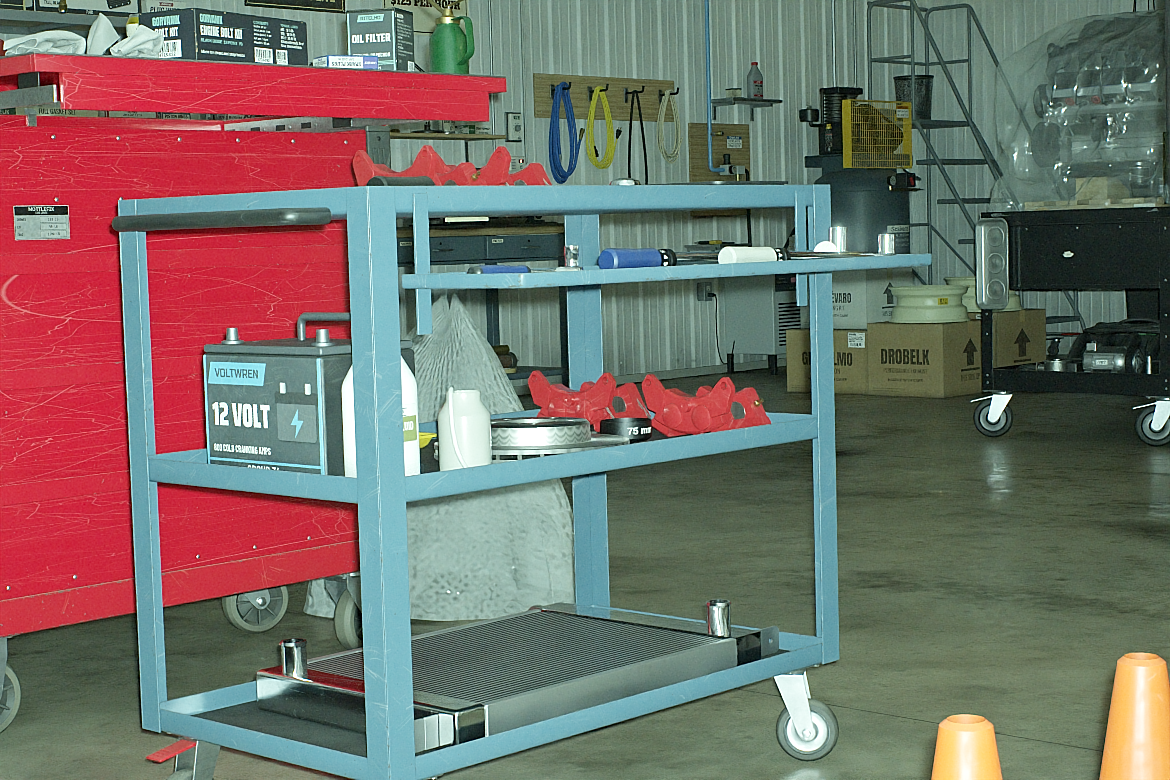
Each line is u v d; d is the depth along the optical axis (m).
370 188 2.503
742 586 4.866
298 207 2.603
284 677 2.947
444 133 10.156
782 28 12.480
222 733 2.805
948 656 4.013
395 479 2.549
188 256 3.758
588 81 11.189
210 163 3.791
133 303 2.866
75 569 3.604
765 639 3.239
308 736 2.833
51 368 3.552
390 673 2.553
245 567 3.881
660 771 3.219
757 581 4.929
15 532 3.513
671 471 7.240
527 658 3.042
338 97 3.564
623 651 3.073
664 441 2.934
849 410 9.438
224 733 2.802
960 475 6.886
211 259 3.796
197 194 3.772
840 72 12.969
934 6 13.407
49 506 3.561
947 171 13.437
